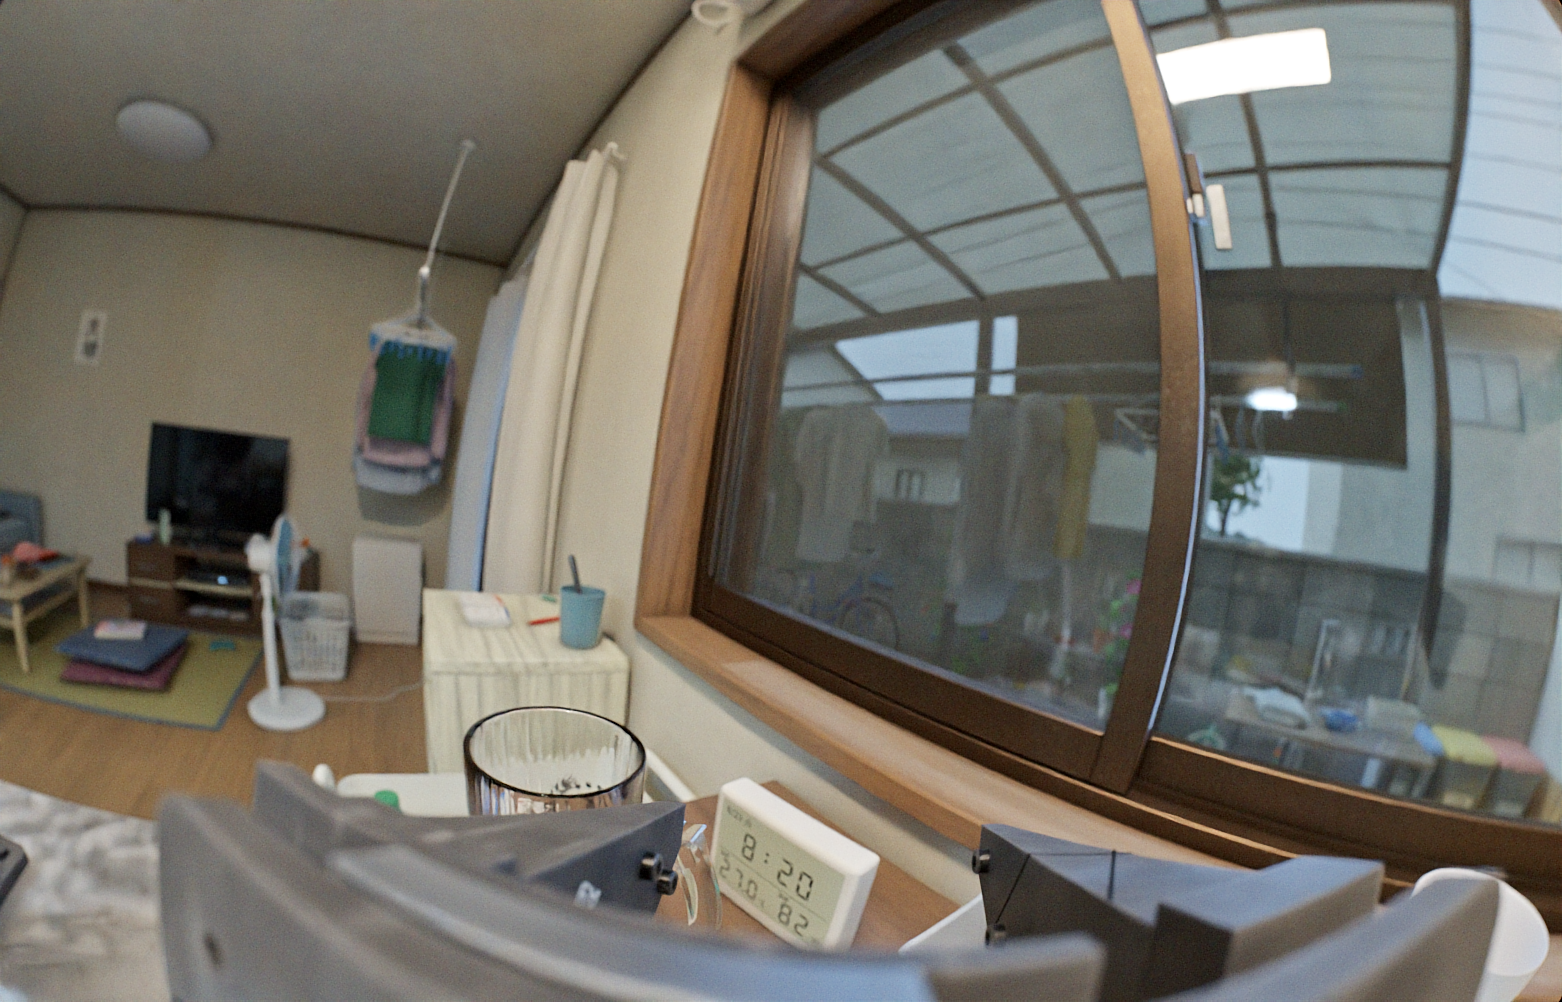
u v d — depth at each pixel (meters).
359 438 2.158
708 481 0.775
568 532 1.084
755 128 0.750
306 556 2.218
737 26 0.760
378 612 2.433
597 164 1.060
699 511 0.770
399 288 2.642
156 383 1.732
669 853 0.099
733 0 0.658
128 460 1.649
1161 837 0.249
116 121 0.680
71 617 1.116
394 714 1.796
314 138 1.386
